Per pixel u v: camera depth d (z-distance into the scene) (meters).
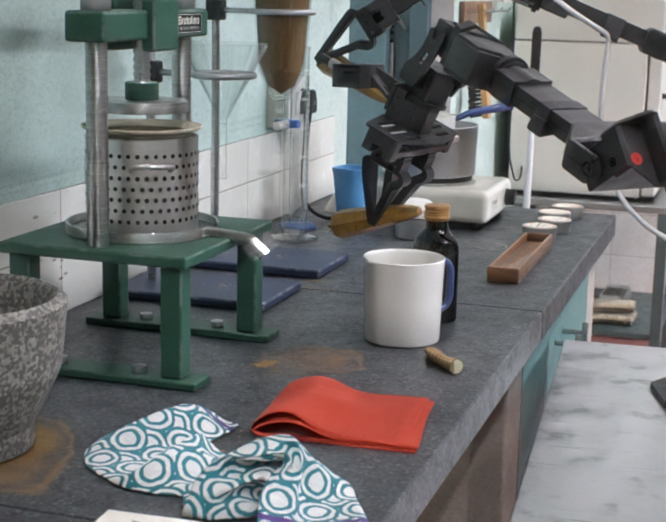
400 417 1.246
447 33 1.374
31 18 1.516
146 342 1.503
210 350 1.477
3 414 1.091
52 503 1.036
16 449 1.125
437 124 1.486
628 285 4.788
